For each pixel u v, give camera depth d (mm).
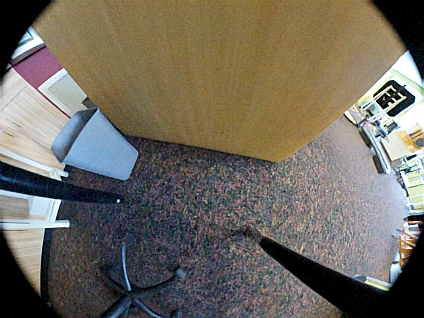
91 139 232
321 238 317
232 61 169
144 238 353
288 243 343
